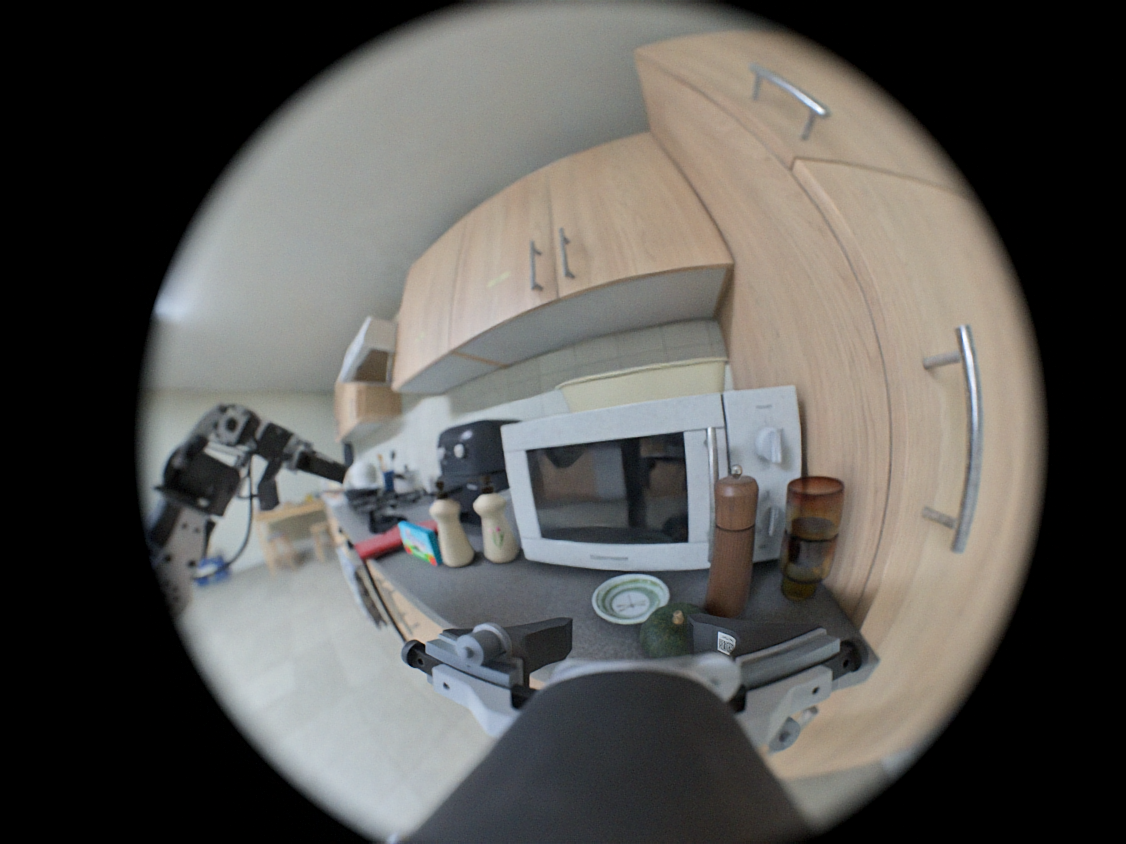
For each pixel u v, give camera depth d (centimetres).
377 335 65.8
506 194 49.2
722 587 18.0
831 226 7.2
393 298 113.5
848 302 9.6
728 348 55.6
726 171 15.9
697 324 61.6
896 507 7.0
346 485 137.9
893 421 7.6
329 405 207.4
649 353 68.0
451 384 92.1
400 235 64.9
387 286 98.2
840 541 13.9
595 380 36.8
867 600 7.6
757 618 15.7
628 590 26.7
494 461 52.8
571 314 53.8
